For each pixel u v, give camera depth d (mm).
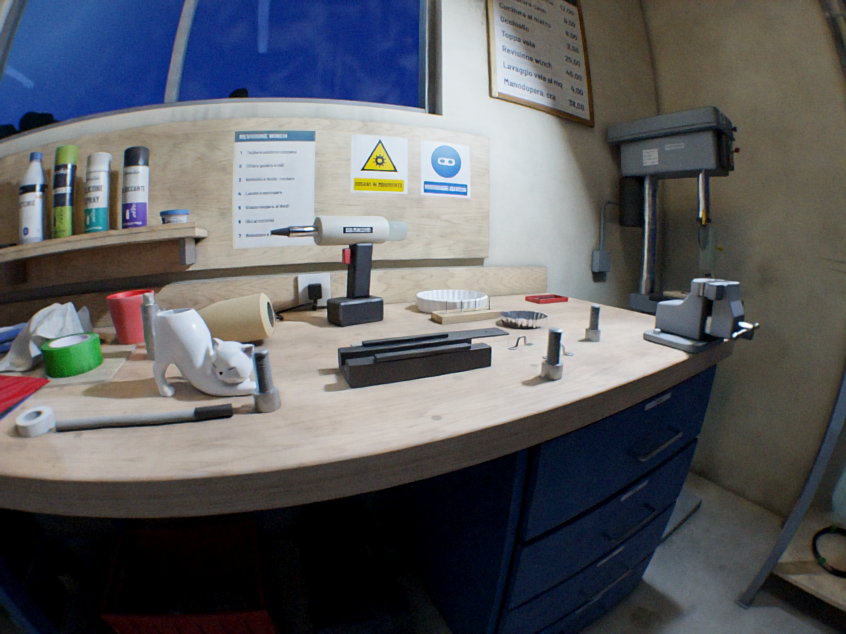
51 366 336
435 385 437
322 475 275
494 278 1127
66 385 333
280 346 585
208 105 714
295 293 885
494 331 682
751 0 745
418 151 953
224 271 818
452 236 1042
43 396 289
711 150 876
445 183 1003
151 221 694
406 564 896
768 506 975
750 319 1153
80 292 644
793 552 585
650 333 610
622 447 500
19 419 202
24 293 552
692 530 1031
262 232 823
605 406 418
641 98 1355
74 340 414
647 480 577
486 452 344
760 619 512
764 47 802
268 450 280
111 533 726
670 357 511
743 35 870
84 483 183
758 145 995
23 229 450
